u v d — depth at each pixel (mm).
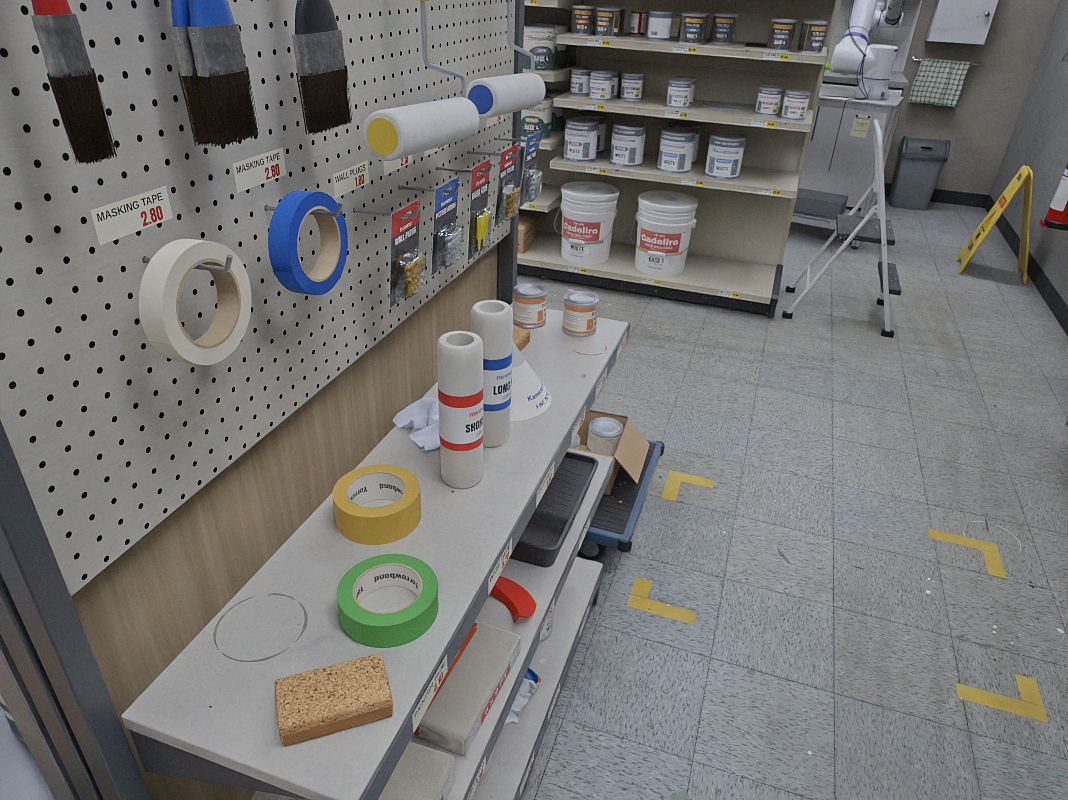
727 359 3355
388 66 999
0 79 521
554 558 1455
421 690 789
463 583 925
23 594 626
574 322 1521
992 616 2076
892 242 3461
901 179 5498
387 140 884
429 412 1207
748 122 3408
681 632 1982
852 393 3133
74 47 501
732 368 3283
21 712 745
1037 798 1621
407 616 829
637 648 1930
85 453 655
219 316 716
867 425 2918
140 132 642
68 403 628
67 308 609
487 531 1009
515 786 1462
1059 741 1745
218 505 892
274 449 979
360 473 1030
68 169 585
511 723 1581
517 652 1262
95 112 524
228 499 908
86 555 679
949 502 2515
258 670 802
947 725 1771
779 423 2905
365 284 1058
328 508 1037
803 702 1809
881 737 1735
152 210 671
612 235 4318
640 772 1636
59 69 496
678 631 1984
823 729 1747
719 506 2447
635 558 2219
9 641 675
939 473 2658
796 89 3378
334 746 730
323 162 903
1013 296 4155
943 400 3113
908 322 3789
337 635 847
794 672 1884
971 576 2211
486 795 1444
